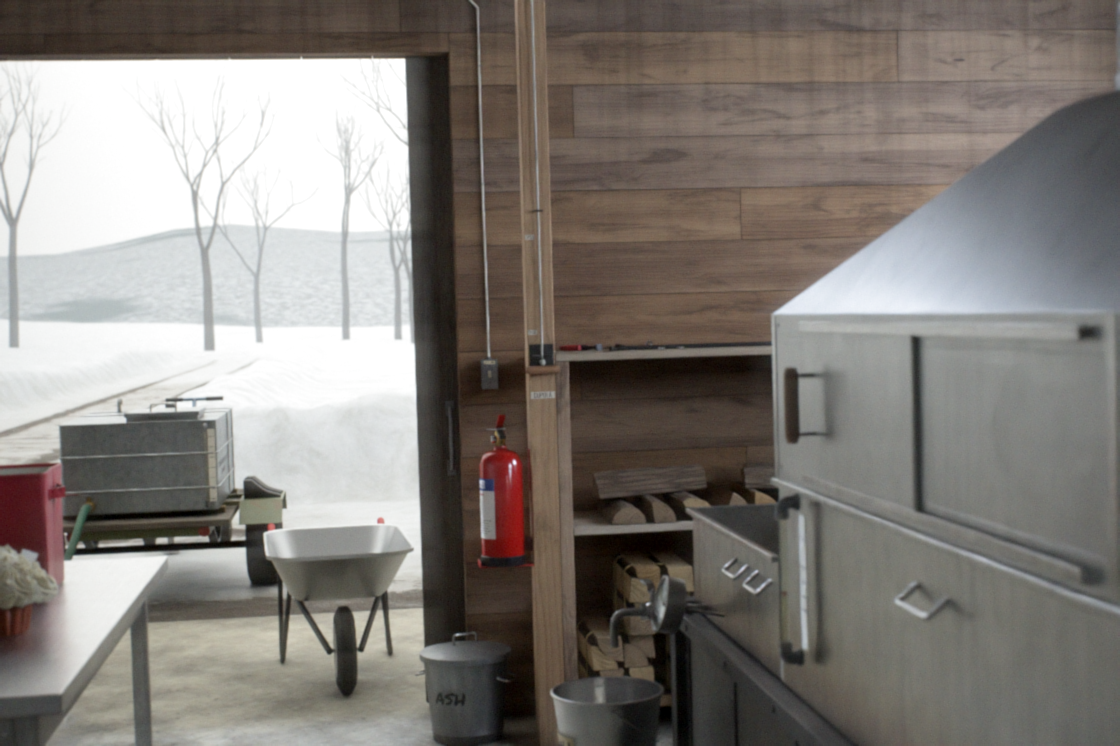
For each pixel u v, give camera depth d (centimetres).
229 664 665.5
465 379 559.7
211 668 658.8
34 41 535.3
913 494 220.6
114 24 538.9
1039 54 584.5
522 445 563.5
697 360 571.0
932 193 581.0
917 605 224.5
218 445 825.4
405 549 629.0
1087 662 172.3
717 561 349.6
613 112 563.6
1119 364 161.8
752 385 574.1
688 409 571.4
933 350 213.6
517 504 517.3
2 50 534.0
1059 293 178.7
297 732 553.0
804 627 276.3
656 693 363.7
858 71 575.3
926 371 216.5
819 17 572.7
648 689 366.9
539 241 514.3
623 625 541.3
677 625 338.4
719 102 568.8
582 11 560.8
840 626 261.1
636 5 563.4
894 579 233.9
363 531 684.4
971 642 205.0
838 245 576.7
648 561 541.7
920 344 218.4
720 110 569.0
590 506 567.8
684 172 567.8
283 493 874.1
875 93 576.7
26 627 309.9
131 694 616.7
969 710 206.5
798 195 574.1
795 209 574.1
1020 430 186.5
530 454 520.1
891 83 577.4
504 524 515.3
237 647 699.6
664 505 526.8
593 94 562.4
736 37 568.6
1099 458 166.9
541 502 519.6
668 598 337.2
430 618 578.2
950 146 581.1
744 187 571.1
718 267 570.8
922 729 224.2
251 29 545.2
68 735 557.8
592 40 561.5
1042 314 179.5
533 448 518.5
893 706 236.2
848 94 575.3
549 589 521.0
